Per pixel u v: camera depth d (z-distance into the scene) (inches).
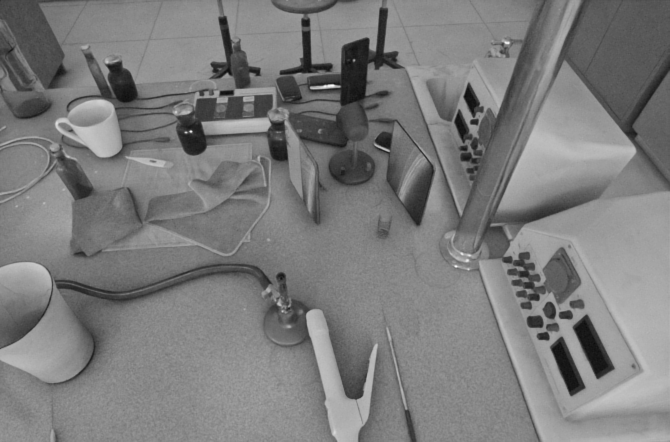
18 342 20.50
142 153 38.40
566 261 23.20
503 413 24.46
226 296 29.35
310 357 26.63
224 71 101.29
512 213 32.12
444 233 32.59
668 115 77.99
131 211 32.57
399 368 26.16
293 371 26.09
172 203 34.15
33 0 95.21
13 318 24.64
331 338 27.41
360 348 26.97
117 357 26.68
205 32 119.26
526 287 26.54
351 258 31.23
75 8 129.31
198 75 105.85
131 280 30.18
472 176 33.93
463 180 35.74
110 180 36.37
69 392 25.35
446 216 33.63
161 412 24.62
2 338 23.97
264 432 23.93
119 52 113.08
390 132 40.01
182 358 26.63
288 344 26.79
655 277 21.59
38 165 37.60
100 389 25.45
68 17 125.73
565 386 23.76
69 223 33.45
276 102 41.04
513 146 22.56
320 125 39.99
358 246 31.89
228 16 125.05
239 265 29.85
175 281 29.57
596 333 21.24
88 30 120.71
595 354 21.21
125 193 33.50
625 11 86.30
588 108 30.76
